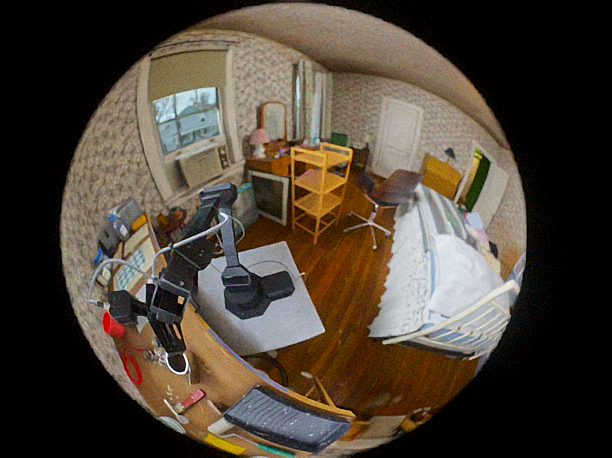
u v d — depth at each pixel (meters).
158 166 0.791
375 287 1.171
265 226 1.787
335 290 1.185
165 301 0.136
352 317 0.993
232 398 0.158
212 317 0.454
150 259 0.456
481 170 1.129
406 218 1.337
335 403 0.456
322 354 0.793
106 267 0.311
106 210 0.437
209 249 0.222
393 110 1.863
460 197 3.196
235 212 1.496
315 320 0.467
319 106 2.193
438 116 1.185
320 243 1.583
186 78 0.452
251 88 1.085
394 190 0.976
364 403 0.398
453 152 1.322
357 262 1.388
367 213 1.984
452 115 0.860
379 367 0.629
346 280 1.250
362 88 1.862
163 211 1.023
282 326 0.452
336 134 2.966
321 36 0.474
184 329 0.285
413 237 1.026
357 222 1.836
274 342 0.407
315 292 1.180
